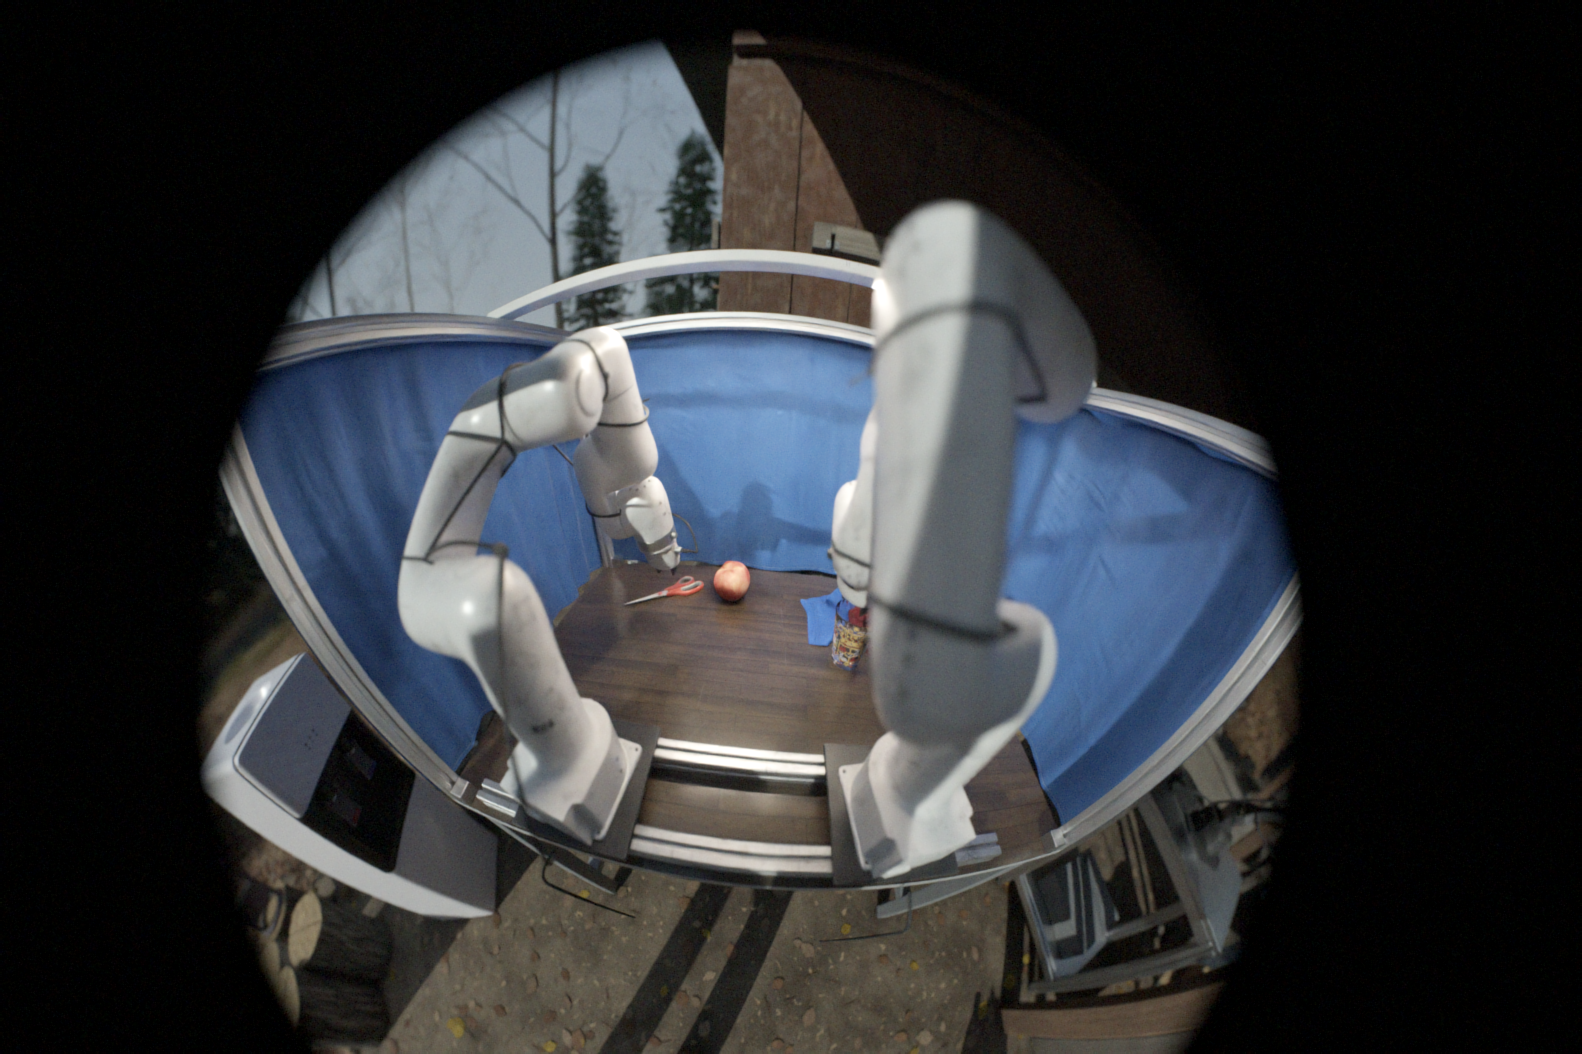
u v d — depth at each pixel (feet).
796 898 2.966
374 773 1.494
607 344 0.676
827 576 3.162
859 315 1.840
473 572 0.505
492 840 2.831
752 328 1.465
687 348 1.626
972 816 1.178
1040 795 1.208
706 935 2.640
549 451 1.702
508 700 0.649
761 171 0.993
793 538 2.558
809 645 2.014
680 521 2.551
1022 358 0.246
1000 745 0.606
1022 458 1.421
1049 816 1.113
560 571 2.067
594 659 1.818
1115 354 1.121
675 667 1.807
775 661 1.888
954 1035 1.696
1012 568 1.627
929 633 0.374
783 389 1.773
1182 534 0.441
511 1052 1.366
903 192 0.955
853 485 0.995
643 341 1.563
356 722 1.236
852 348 1.549
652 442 1.134
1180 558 0.467
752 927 2.735
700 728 1.515
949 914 2.675
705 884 3.040
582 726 0.925
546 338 1.144
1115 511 0.778
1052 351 0.220
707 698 1.654
